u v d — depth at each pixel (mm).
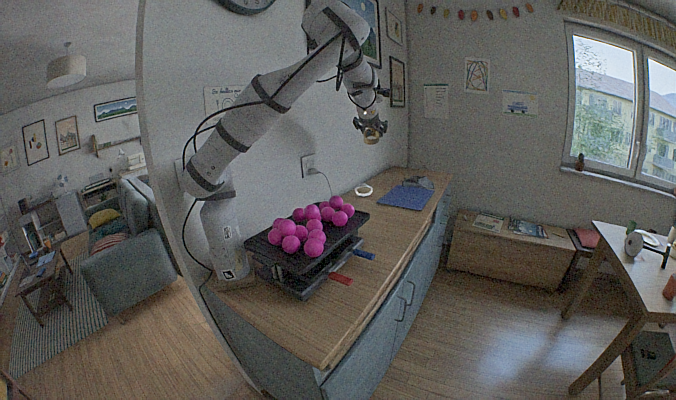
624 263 546
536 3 995
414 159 2057
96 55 1430
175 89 455
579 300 983
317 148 992
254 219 767
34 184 1572
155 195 529
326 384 424
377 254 700
